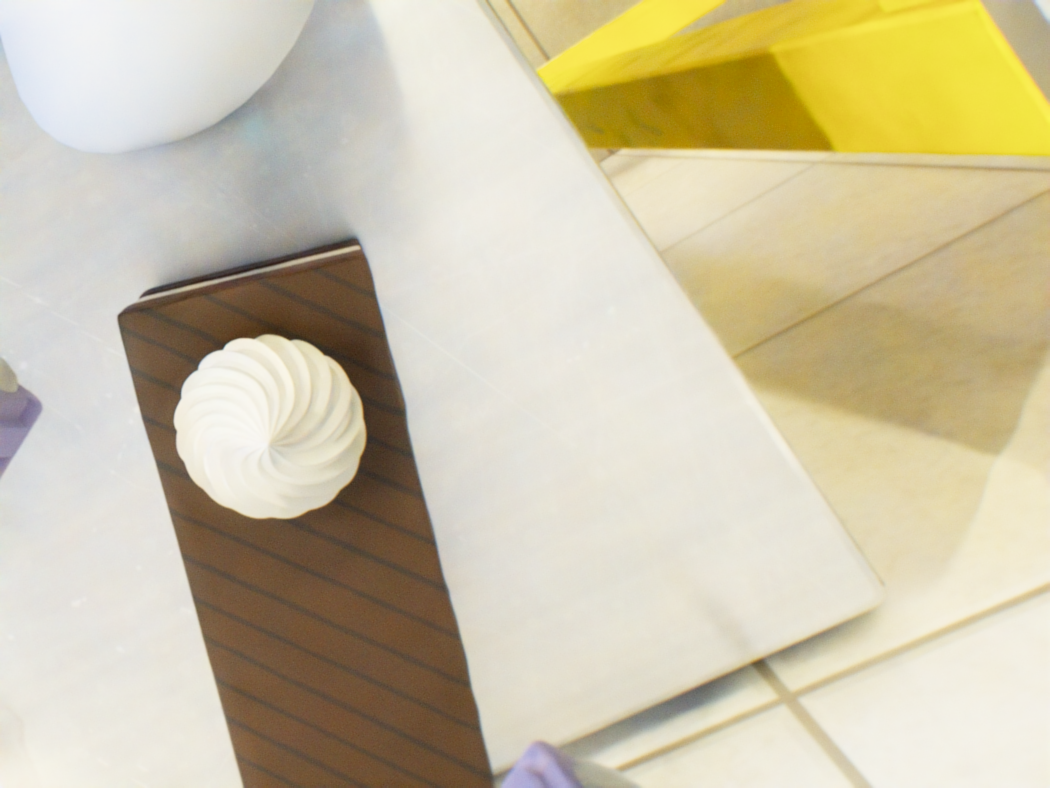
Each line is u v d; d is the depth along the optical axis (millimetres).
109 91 186
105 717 267
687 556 226
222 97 192
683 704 243
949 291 342
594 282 222
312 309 197
